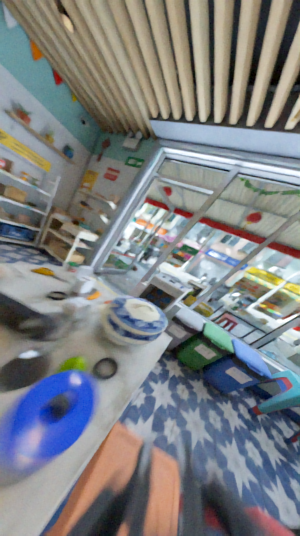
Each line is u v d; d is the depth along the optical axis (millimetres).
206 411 995
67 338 371
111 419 258
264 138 1075
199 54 824
